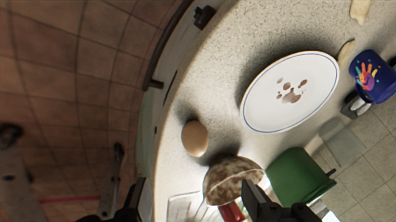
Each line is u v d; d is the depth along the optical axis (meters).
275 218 0.078
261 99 0.219
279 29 0.151
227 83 0.155
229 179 0.292
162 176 0.129
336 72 0.288
